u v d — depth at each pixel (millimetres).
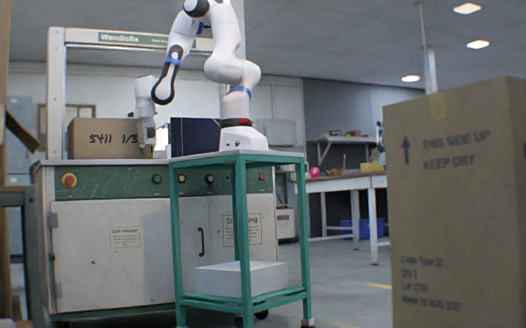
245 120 1982
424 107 1128
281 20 5056
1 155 1209
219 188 2333
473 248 1008
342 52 6283
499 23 5205
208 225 2279
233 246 2337
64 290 1968
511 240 927
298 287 2021
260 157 1863
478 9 4793
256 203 2410
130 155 2308
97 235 2053
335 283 3393
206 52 2660
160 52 2565
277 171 6765
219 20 2063
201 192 2292
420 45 6045
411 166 1166
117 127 2291
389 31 5496
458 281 1038
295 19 5043
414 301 1150
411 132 1166
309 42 5828
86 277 2015
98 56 5864
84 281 2009
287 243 6910
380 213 7939
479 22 5186
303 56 6404
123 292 2078
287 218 6872
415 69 7243
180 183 2249
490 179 974
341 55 6418
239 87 2047
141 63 6307
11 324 1213
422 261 1132
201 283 1964
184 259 2213
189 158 1941
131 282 2098
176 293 1971
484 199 987
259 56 6319
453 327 1044
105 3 4309
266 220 2426
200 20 2148
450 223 1062
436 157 1099
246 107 2031
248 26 5191
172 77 2140
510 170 932
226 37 2042
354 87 7932
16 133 1403
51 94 2266
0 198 1117
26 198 1142
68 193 2028
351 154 7783
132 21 4816
